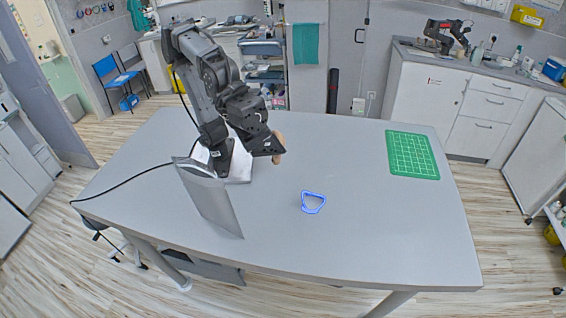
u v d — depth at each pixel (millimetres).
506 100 1347
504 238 1276
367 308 1112
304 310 1138
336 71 1910
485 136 1599
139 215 619
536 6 1110
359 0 1540
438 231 532
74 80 2677
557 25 1122
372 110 2183
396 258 496
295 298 1191
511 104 1351
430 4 1406
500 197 1538
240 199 654
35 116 1704
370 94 2051
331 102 2124
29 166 1576
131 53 3006
